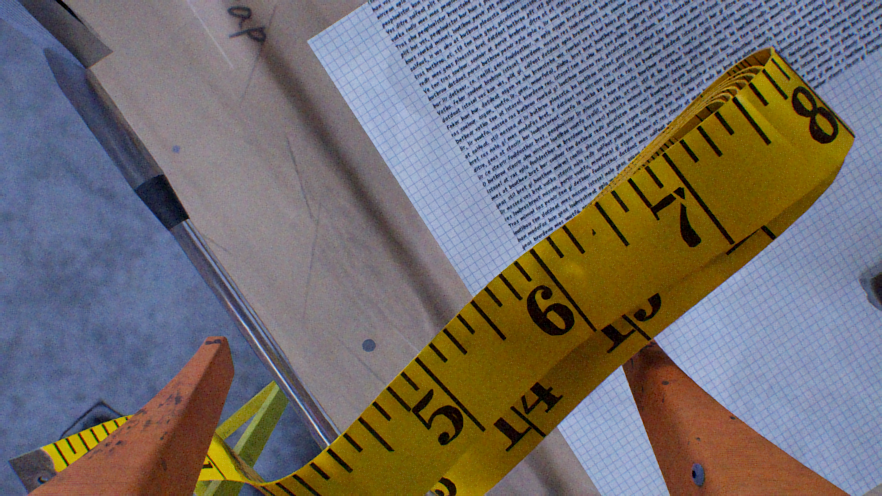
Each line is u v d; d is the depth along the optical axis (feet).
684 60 1.226
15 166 4.003
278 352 0.835
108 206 4.057
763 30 1.230
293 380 0.835
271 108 1.193
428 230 1.231
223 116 1.189
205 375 0.352
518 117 1.217
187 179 1.196
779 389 1.297
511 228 1.235
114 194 4.053
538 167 1.228
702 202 0.316
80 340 4.121
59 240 4.058
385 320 1.241
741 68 0.359
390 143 1.207
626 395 1.279
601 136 1.230
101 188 4.045
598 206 0.322
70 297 4.093
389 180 1.218
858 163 1.265
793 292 1.280
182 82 1.180
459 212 1.226
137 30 1.167
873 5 1.239
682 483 0.312
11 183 4.010
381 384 1.252
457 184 1.221
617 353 0.351
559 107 1.220
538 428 0.362
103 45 0.765
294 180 1.207
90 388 4.152
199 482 3.807
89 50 0.757
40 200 4.029
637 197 0.319
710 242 0.322
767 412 1.299
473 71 1.204
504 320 0.336
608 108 1.226
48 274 4.072
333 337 1.238
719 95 0.345
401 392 0.320
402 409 0.321
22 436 4.153
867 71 1.249
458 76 1.203
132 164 0.791
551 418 0.362
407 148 1.210
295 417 4.249
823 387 1.302
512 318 0.337
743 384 1.291
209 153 1.194
